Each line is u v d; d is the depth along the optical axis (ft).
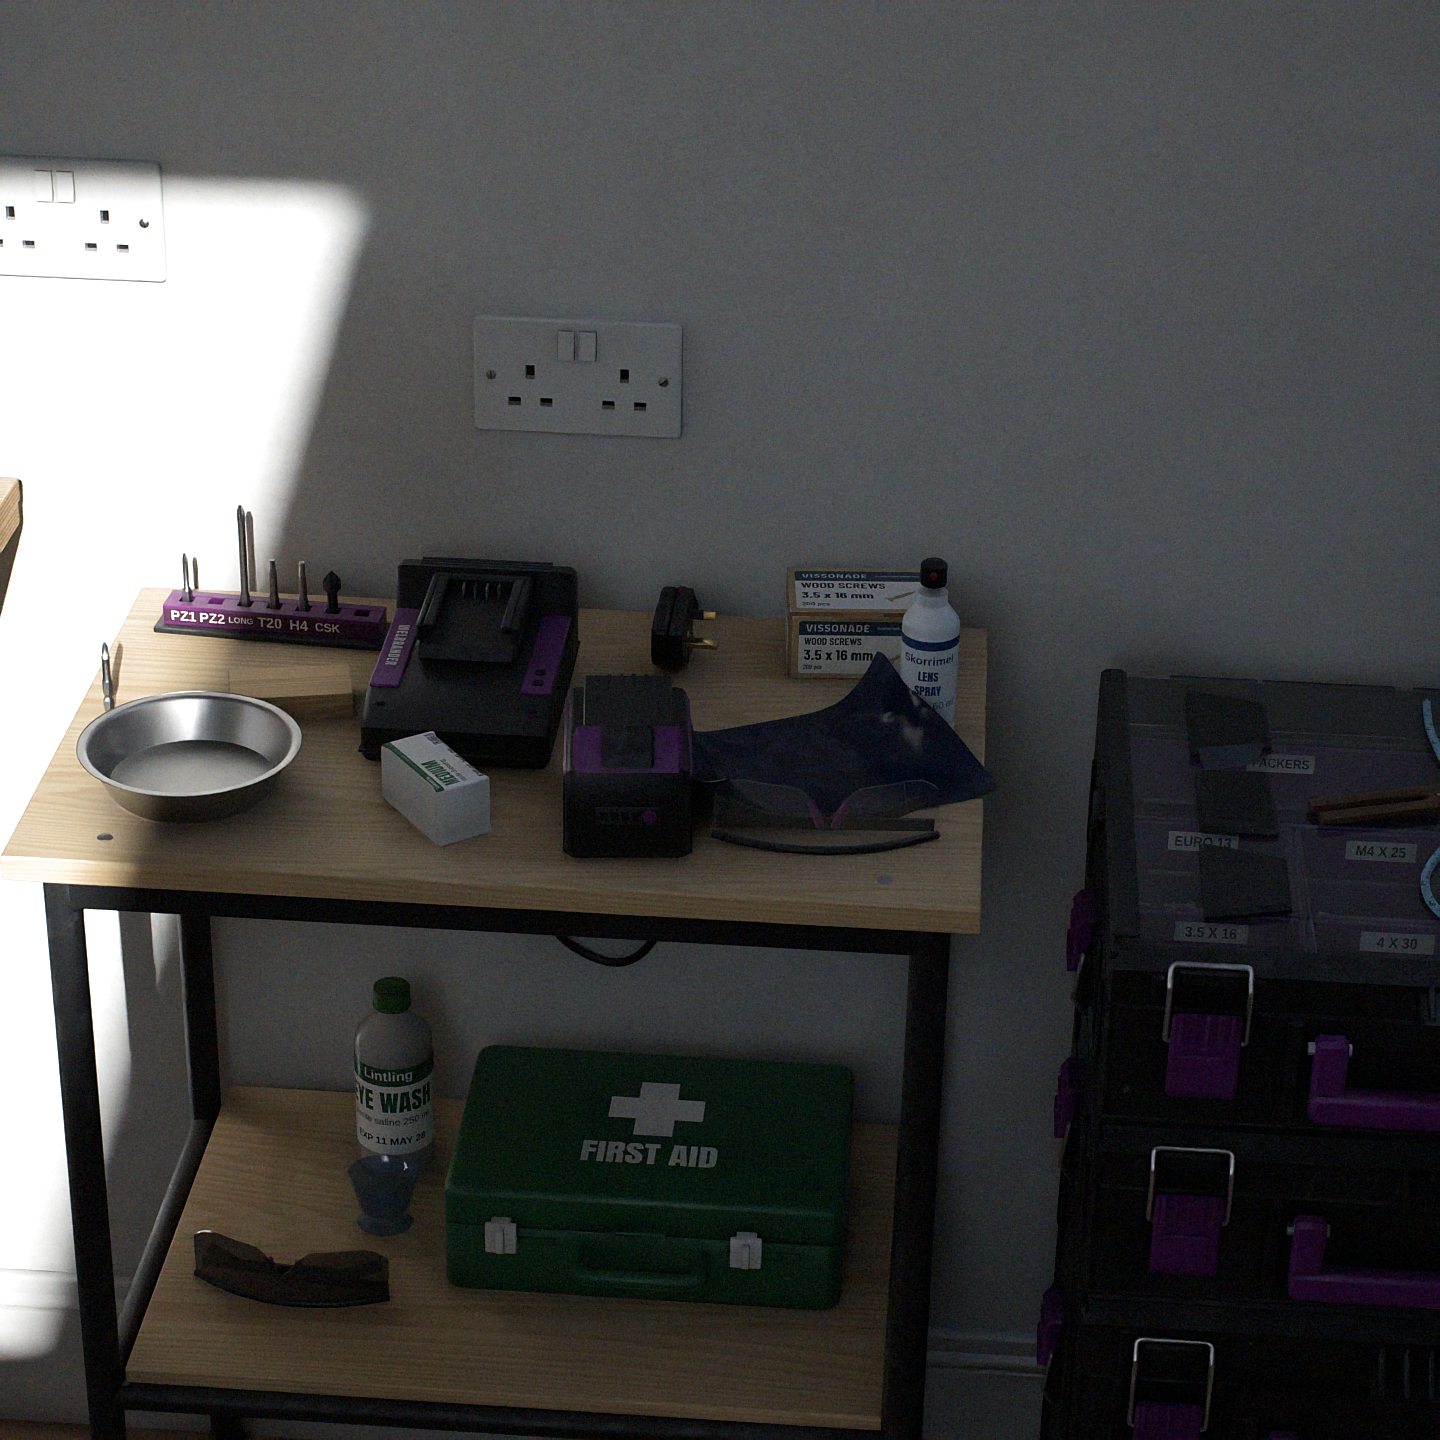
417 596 7.795
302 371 8.016
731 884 7.037
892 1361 7.605
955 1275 9.072
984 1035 8.716
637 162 7.712
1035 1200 8.940
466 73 7.648
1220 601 8.099
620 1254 8.006
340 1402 7.800
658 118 7.660
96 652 8.409
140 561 8.282
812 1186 7.988
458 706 7.427
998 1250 9.023
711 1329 7.980
